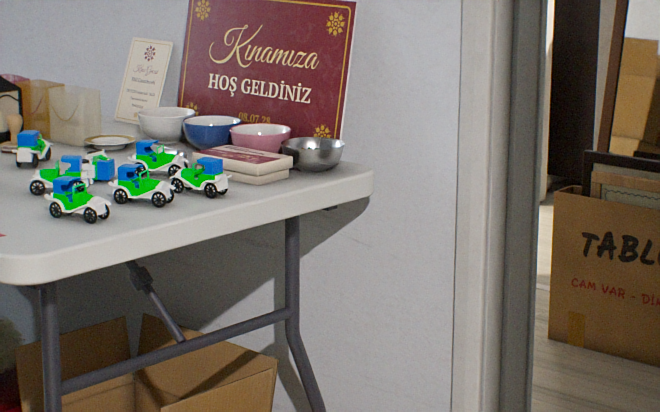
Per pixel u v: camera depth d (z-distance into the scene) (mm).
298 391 2637
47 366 2012
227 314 2731
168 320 2218
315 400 2466
